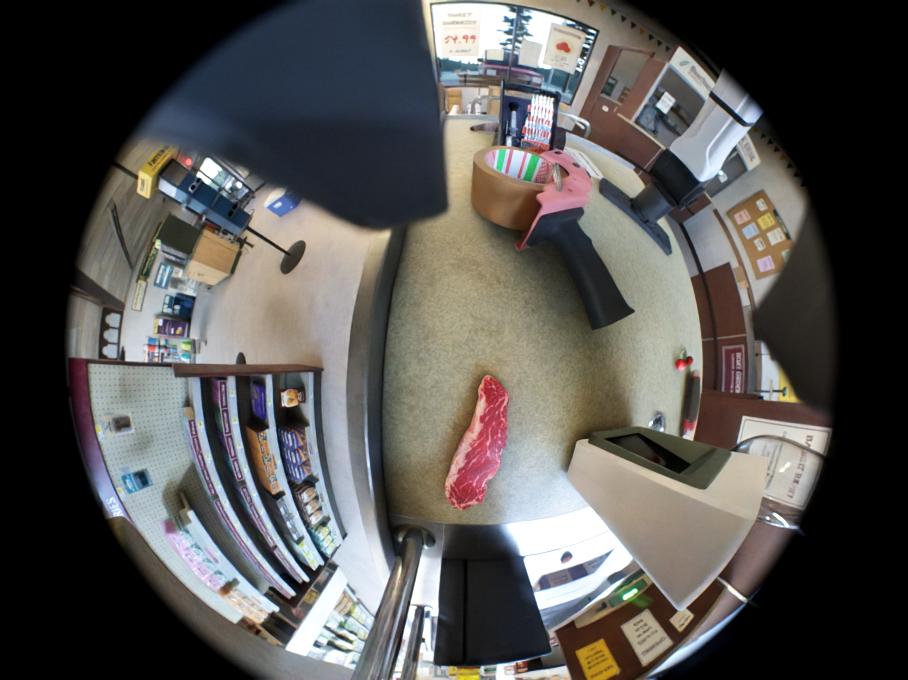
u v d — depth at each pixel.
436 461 0.127
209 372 0.243
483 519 0.118
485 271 0.139
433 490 0.124
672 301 0.126
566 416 0.125
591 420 0.123
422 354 0.135
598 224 0.140
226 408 0.323
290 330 1.076
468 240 0.143
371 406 0.116
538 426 0.125
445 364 0.134
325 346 1.042
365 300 0.114
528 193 0.090
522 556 0.107
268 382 0.572
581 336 0.130
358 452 0.105
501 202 0.108
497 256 0.140
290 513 0.465
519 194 0.093
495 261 0.140
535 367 0.130
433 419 0.130
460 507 0.112
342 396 1.004
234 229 0.448
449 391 0.132
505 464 0.124
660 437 0.075
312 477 0.792
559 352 0.130
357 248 1.104
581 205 0.087
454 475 0.115
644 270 0.132
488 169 0.088
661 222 0.139
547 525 0.112
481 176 0.095
